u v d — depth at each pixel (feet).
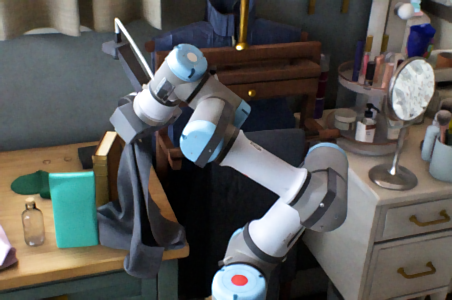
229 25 4.778
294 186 2.926
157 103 3.271
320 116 5.648
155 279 4.088
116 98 5.166
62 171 4.723
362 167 4.902
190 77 3.097
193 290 5.288
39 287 3.796
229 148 2.879
